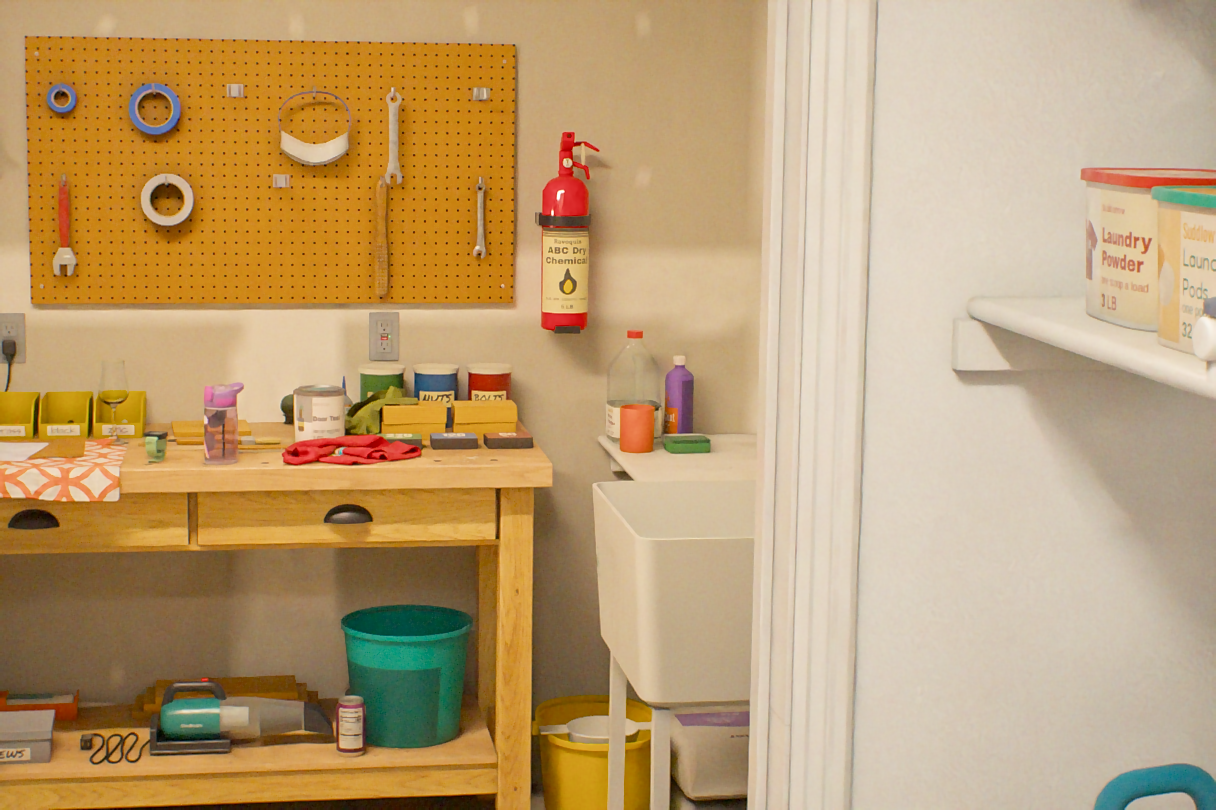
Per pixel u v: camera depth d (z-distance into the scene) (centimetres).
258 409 511.0
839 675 197.4
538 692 531.9
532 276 516.7
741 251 523.8
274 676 515.5
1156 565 202.5
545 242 506.8
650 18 512.2
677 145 517.6
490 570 514.6
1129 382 199.5
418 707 479.0
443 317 514.8
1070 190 195.9
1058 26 193.5
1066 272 197.0
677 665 409.1
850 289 192.3
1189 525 202.5
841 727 198.1
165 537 457.7
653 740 413.2
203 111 497.0
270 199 502.3
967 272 195.5
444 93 505.0
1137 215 169.8
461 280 511.9
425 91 504.2
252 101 498.4
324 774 471.8
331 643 522.0
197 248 501.3
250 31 498.2
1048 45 193.6
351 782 473.0
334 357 512.1
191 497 458.7
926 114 192.8
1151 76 195.5
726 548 405.8
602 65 512.0
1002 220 195.3
